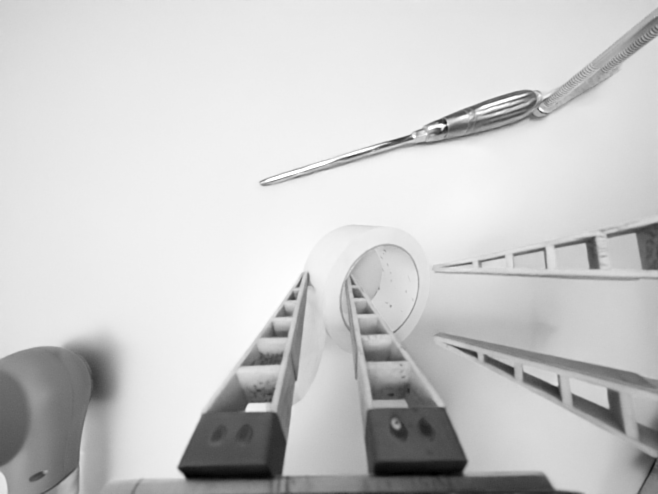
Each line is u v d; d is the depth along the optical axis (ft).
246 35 0.919
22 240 0.797
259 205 0.784
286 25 0.920
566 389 0.258
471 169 0.776
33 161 0.853
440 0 0.910
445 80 0.843
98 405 0.689
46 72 0.927
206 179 0.810
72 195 0.821
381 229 0.462
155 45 0.929
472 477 0.185
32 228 0.804
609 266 0.247
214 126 0.848
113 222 0.795
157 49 0.925
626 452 0.613
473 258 0.355
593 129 0.784
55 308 0.748
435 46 0.872
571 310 0.682
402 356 0.274
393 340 0.294
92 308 0.743
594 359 0.656
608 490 0.599
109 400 0.690
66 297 0.753
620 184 0.745
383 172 0.787
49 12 0.985
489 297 0.698
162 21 0.950
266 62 0.891
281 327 0.349
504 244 0.726
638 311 0.674
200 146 0.836
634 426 0.220
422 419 0.203
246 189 0.797
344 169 0.795
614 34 0.849
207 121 0.854
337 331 0.442
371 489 0.181
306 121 0.836
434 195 0.765
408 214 0.757
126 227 0.790
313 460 0.639
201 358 0.701
